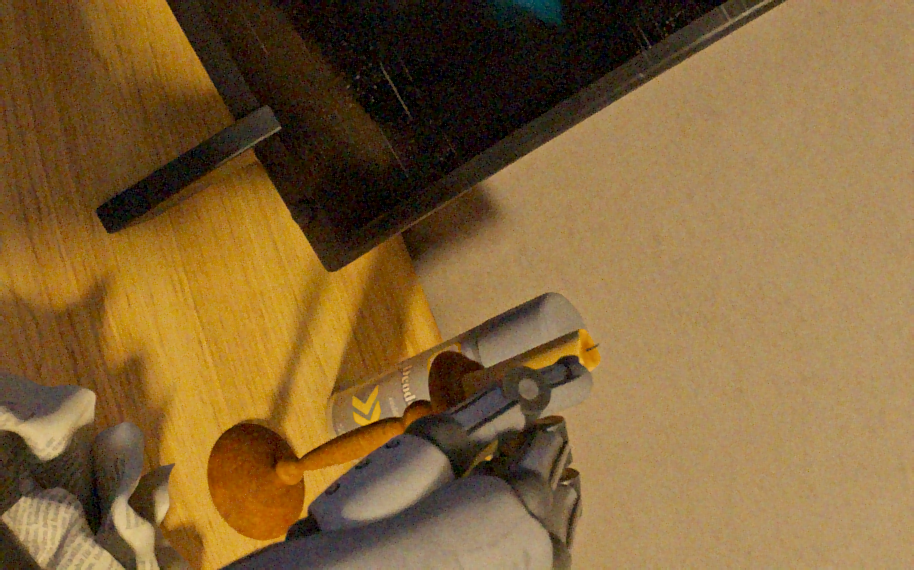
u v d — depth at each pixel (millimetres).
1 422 211
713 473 407
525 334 307
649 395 429
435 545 132
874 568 352
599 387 448
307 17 304
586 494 455
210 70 337
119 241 318
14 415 208
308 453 297
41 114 307
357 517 134
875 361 353
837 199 362
